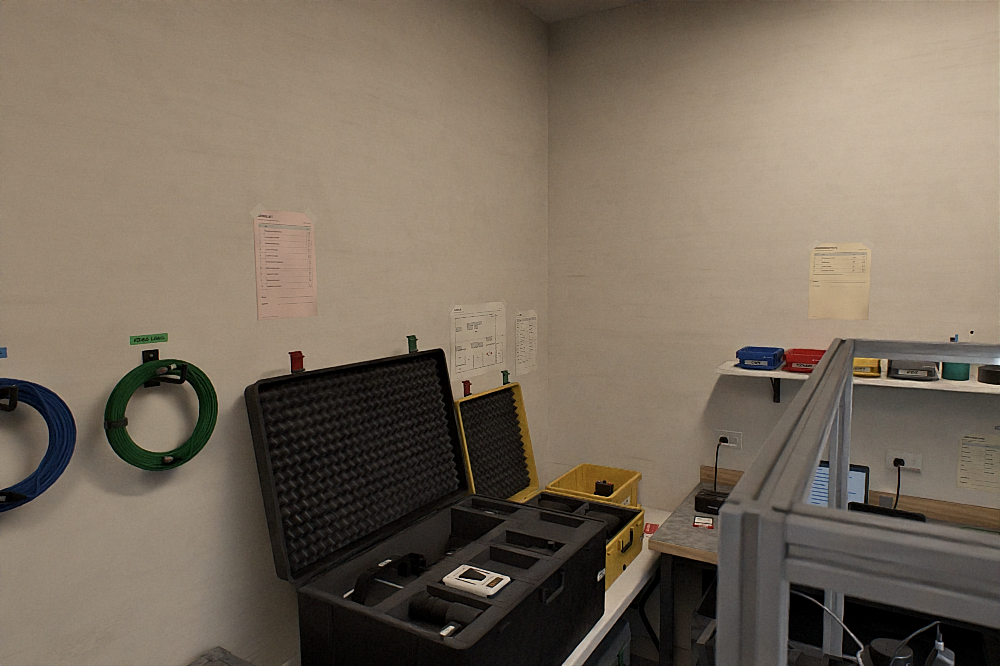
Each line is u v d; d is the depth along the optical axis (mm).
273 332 1764
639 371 2957
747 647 433
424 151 2296
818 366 1048
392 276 2176
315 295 1886
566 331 3133
